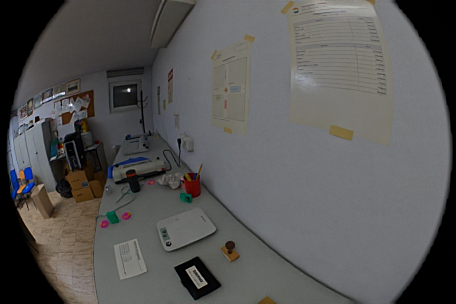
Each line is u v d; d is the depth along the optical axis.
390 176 0.108
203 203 0.585
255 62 0.299
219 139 0.511
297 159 0.268
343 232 0.184
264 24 0.237
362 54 0.105
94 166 1.995
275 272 0.277
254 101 0.335
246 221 0.467
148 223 0.429
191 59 0.603
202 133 0.626
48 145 0.979
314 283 0.210
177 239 0.366
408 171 0.075
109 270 0.188
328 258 0.206
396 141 0.095
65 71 0.779
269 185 0.348
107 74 1.779
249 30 0.279
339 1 0.076
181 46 0.708
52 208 0.707
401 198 0.083
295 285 0.223
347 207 0.181
